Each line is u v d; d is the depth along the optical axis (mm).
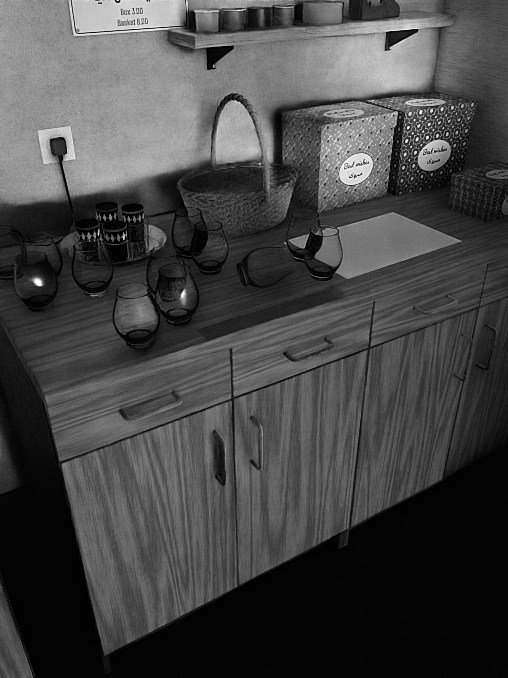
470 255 1536
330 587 1795
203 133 1771
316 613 1726
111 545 1356
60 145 1556
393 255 1537
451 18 1853
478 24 1919
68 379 1109
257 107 1823
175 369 1227
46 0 1421
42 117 1529
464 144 1932
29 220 1626
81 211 1688
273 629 1686
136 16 1533
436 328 1619
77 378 1112
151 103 1654
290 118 1745
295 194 1838
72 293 1381
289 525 1675
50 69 1490
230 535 1560
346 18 1790
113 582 1413
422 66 2072
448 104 1844
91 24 1488
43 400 1096
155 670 1593
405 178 1882
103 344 1205
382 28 1743
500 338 1805
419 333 1591
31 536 1954
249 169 1795
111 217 1579
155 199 1785
